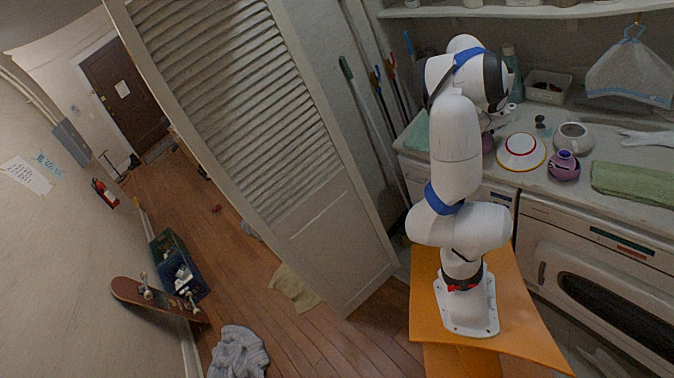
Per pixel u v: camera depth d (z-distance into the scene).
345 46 1.452
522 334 0.606
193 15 0.850
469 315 0.628
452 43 0.665
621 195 0.724
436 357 1.185
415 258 0.905
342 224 1.330
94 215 1.849
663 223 0.672
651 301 0.770
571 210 0.791
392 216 1.902
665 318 0.777
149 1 0.757
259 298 1.874
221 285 2.077
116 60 4.542
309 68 1.083
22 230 1.181
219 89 0.931
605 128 0.909
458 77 0.563
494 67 0.520
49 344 0.998
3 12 2.279
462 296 0.650
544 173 0.884
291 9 1.249
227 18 0.910
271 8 0.964
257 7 0.946
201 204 3.121
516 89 1.190
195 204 3.159
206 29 0.870
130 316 1.381
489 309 0.657
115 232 2.004
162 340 1.472
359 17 1.483
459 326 0.654
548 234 0.915
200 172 3.696
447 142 0.530
